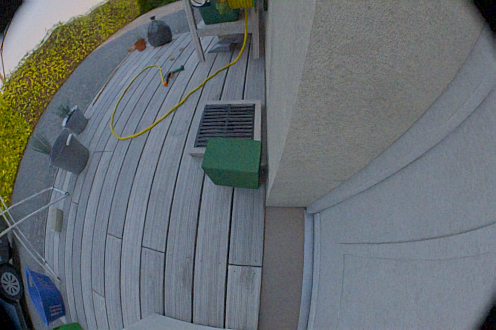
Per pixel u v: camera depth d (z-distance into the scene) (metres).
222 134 0.733
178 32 1.609
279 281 0.527
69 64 2.377
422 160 0.139
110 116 0.949
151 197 0.669
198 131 0.749
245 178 0.551
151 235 0.597
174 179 0.700
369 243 0.251
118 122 0.902
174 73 1.071
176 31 1.648
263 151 0.734
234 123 0.755
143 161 0.750
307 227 0.589
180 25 1.800
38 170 0.851
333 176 0.304
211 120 0.772
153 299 0.475
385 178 0.229
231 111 0.799
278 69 0.263
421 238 0.123
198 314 0.458
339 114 0.145
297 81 0.127
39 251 0.459
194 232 0.603
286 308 0.475
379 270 0.196
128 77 1.178
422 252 0.111
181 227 0.612
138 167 0.737
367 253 0.245
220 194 0.663
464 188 0.062
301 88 0.123
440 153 0.104
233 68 1.026
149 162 0.745
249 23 0.813
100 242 0.571
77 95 1.349
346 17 0.058
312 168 0.275
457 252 0.051
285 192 0.430
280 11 0.180
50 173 0.799
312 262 0.528
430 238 0.105
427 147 0.120
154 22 1.143
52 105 1.646
